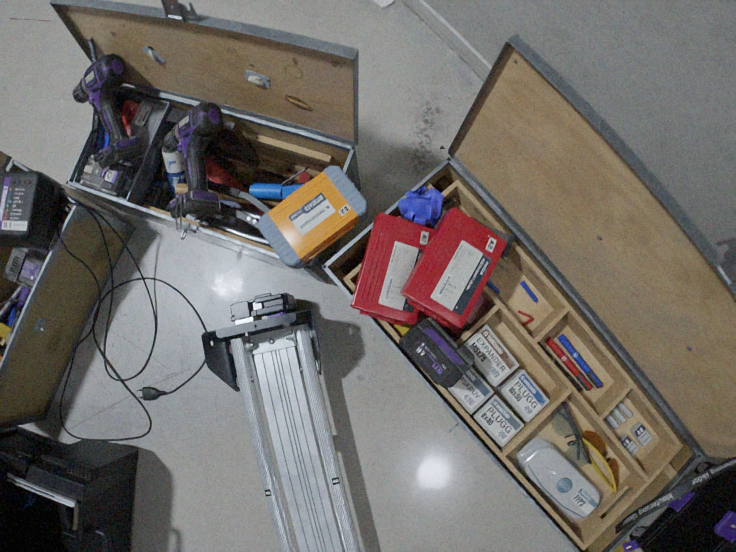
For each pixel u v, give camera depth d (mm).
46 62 1199
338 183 792
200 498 1013
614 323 736
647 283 607
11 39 1222
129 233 1095
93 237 962
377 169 1120
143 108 920
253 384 966
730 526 701
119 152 822
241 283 1086
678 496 684
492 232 749
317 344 898
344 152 893
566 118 540
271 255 836
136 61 795
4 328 975
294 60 670
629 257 607
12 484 972
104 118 817
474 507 1000
